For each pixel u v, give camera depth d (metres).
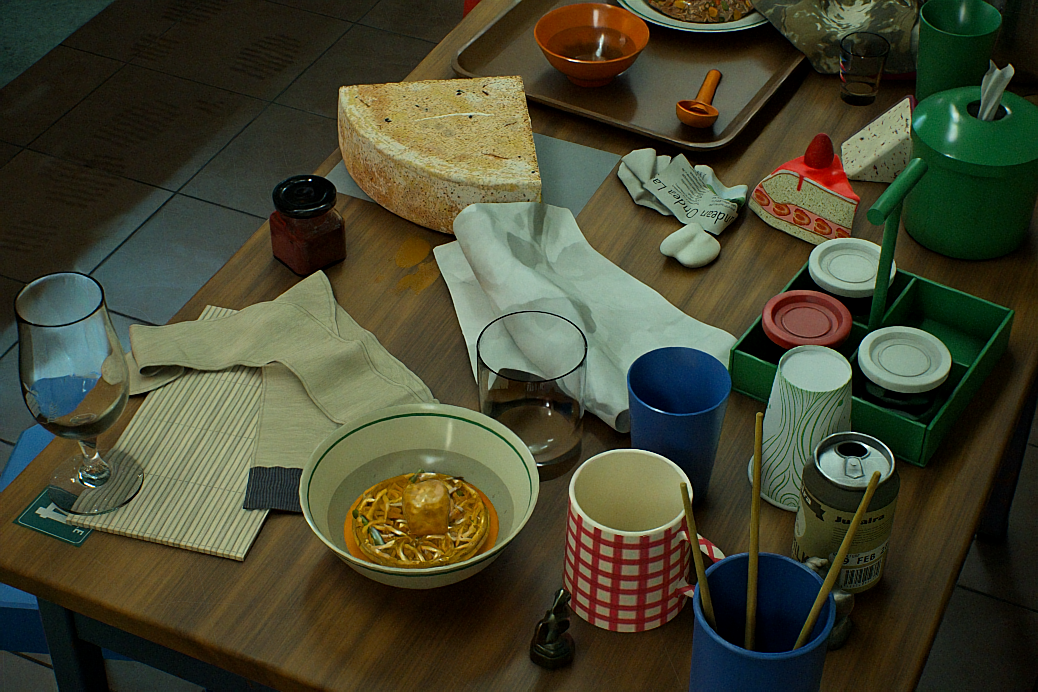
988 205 1.568
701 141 1.749
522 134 1.634
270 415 1.441
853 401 1.409
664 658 1.263
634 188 1.676
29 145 3.075
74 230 2.893
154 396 1.461
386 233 1.638
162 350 1.487
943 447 1.427
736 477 1.400
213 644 1.272
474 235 1.533
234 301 1.562
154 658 1.392
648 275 1.593
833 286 1.480
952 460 1.416
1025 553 2.368
